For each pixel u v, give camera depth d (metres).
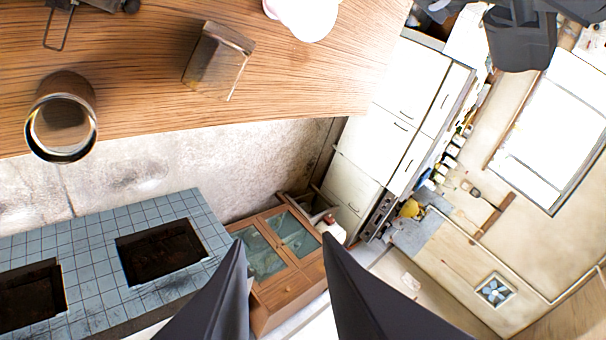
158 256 0.912
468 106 1.484
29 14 0.138
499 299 1.796
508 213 1.699
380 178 1.881
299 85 0.504
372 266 2.202
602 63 0.930
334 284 0.079
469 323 1.882
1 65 0.138
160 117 0.332
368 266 2.188
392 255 2.406
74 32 0.185
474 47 1.212
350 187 2.126
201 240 1.083
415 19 1.495
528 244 1.596
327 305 1.730
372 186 1.968
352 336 0.062
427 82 1.484
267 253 1.492
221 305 0.054
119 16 0.213
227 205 1.660
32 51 0.159
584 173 1.245
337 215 2.292
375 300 0.055
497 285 1.805
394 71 1.627
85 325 0.571
